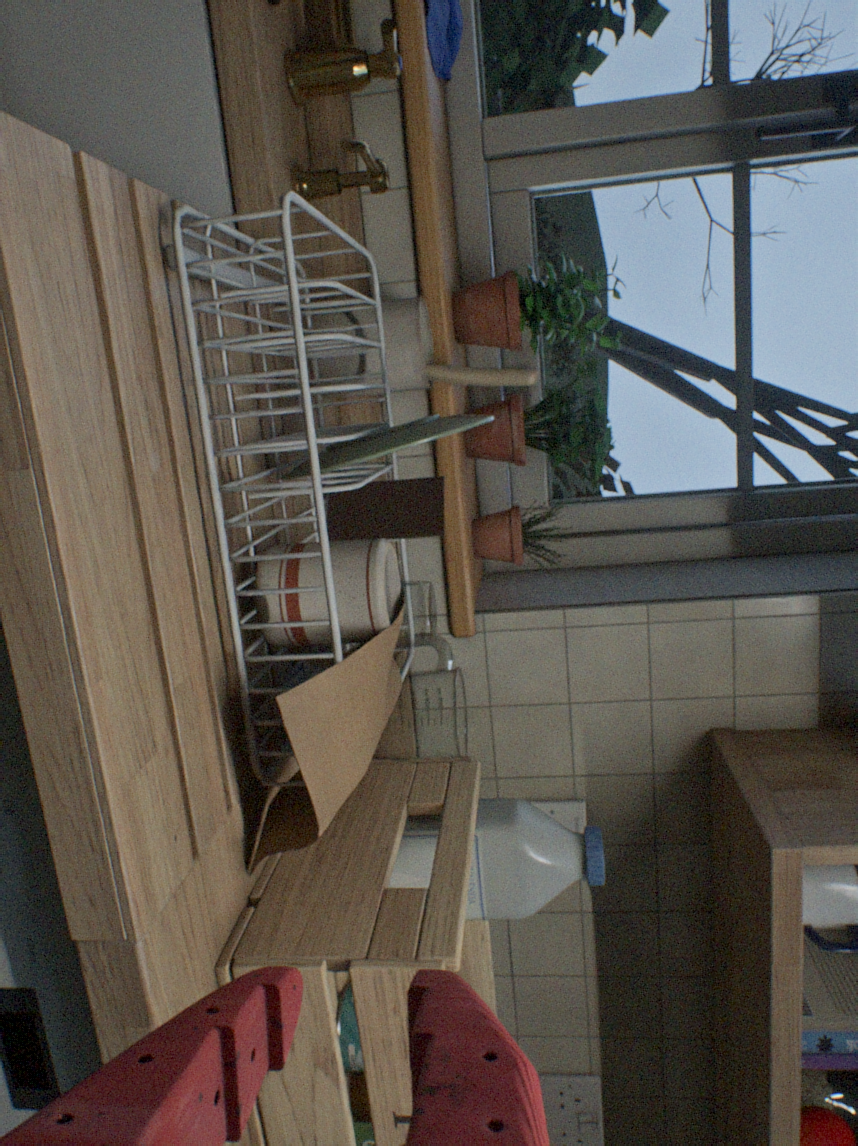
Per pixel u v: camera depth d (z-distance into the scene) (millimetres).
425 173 889
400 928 543
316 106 891
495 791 1059
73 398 408
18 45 753
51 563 392
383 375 806
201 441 562
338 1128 551
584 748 1030
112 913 434
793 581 1012
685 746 1013
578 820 1044
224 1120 91
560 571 1182
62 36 747
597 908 1079
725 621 972
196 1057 85
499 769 1051
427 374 885
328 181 825
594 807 1047
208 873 528
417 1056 89
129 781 438
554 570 1192
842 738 950
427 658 1029
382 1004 517
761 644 972
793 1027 780
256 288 567
